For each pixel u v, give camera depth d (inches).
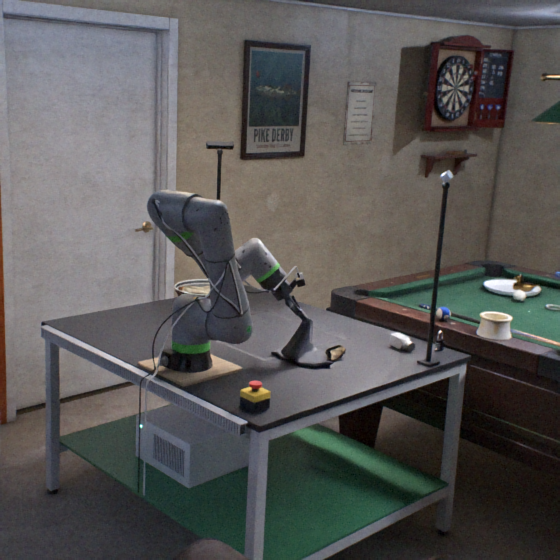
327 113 209.79
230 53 185.11
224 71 184.99
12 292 160.73
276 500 121.53
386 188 231.86
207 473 125.85
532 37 253.03
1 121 152.43
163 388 108.20
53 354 133.44
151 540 126.82
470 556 126.98
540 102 253.49
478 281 171.64
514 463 158.48
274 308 146.34
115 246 178.82
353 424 154.14
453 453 128.77
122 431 142.24
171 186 180.88
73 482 143.33
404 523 134.99
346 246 225.47
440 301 154.48
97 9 161.39
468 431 132.64
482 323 128.57
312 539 111.95
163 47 174.51
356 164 221.26
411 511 123.84
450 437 128.20
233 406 102.21
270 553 108.28
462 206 258.67
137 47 172.63
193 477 124.01
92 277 176.53
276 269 116.84
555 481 152.40
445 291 162.12
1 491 139.72
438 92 235.16
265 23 190.16
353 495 124.09
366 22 212.49
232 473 129.01
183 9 174.51
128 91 173.24
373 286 156.45
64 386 177.55
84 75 165.82
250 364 117.32
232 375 112.71
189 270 189.87
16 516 132.30
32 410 171.96
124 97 172.89
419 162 239.45
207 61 181.31
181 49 176.14
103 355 118.77
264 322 137.70
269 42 190.91
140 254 183.67
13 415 166.53
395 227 238.28
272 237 205.70
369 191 227.19
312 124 207.00
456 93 240.87
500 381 126.78
